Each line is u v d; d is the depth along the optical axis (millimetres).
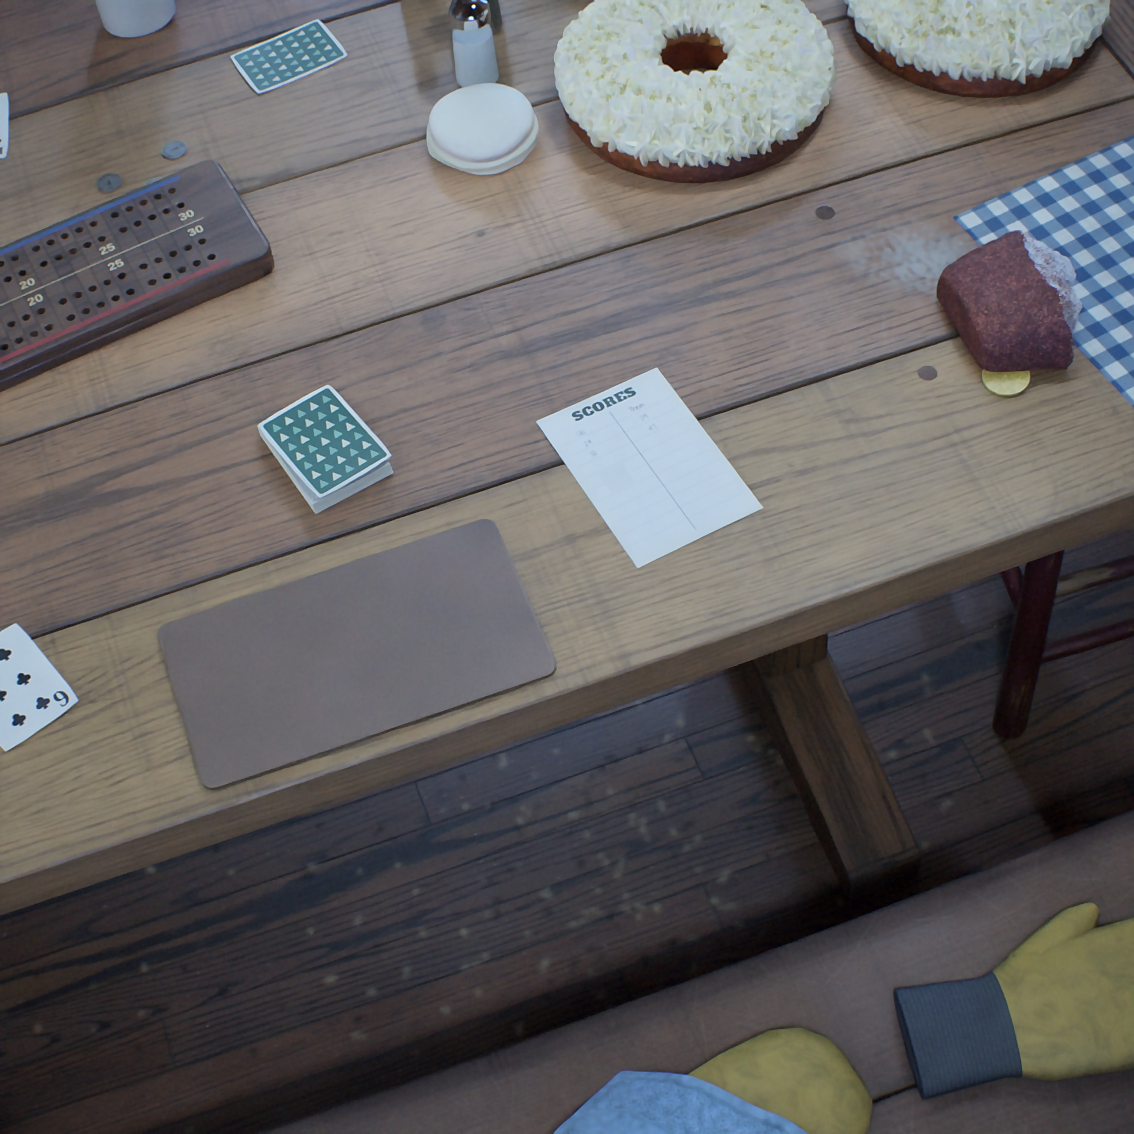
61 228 1613
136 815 1323
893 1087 1500
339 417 1487
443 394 1513
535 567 1416
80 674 1390
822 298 1543
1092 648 2087
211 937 2107
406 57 1739
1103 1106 1475
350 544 1439
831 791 2088
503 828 2160
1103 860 1594
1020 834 2110
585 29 1654
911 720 2200
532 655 1370
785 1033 1493
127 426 1518
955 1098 1489
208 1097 2003
